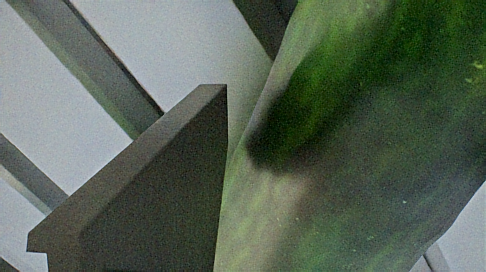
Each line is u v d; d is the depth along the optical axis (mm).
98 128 181
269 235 149
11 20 155
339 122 122
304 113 128
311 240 143
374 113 117
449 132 112
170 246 108
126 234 87
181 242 114
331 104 122
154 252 99
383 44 107
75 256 73
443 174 119
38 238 73
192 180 121
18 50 162
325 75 121
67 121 180
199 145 126
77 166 194
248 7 152
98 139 185
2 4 152
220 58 162
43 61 165
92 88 172
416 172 120
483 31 98
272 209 145
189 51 160
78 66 167
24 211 211
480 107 107
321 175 131
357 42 112
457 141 113
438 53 103
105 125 180
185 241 117
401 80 110
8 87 172
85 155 190
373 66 111
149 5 151
